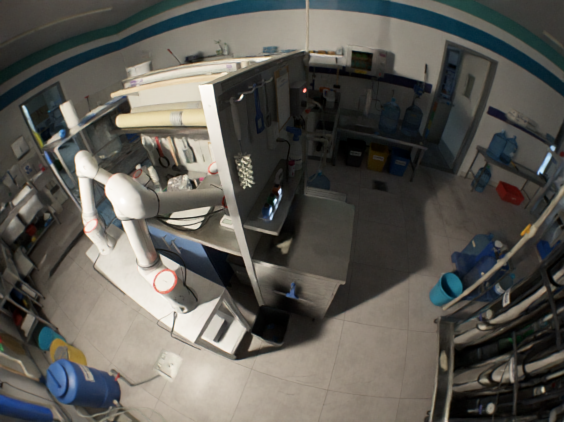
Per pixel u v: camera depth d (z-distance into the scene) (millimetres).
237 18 2401
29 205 1820
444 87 4623
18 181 1794
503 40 1272
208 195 822
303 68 1362
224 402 1149
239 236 976
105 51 2720
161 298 933
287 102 1113
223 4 2254
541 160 1952
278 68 908
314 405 1134
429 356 1268
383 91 2630
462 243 2040
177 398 1128
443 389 822
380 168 2993
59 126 5025
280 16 2271
